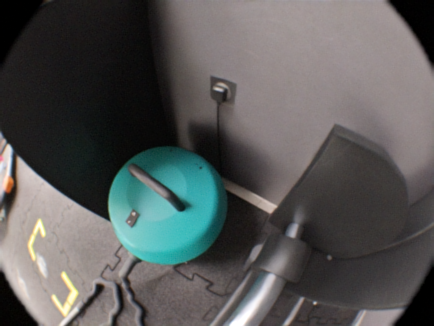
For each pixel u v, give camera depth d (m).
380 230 0.091
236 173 0.626
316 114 0.271
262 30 0.199
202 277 0.537
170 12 0.229
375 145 0.065
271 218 0.219
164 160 0.376
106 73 0.273
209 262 0.577
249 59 0.264
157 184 0.279
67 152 0.268
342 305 0.144
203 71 0.346
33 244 0.384
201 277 0.537
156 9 0.227
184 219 0.307
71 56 0.155
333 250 0.187
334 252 0.191
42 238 0.449
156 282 0.503
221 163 0.632
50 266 0.368
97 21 0.148
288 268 0.136
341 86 0.192
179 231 0.296
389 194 0.066
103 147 0.386
